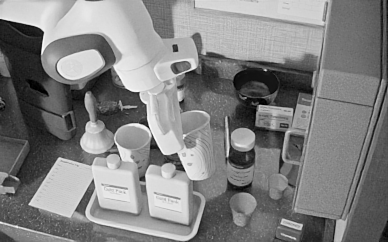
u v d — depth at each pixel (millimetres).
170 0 1430
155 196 1150
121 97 1493
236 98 1426
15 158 1329
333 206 910
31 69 1253
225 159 1326
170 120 902
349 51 756
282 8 1344
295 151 1289
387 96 711
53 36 848
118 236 1187
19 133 1408
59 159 1342
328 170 855
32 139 1393
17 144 1361
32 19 933
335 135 802
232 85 1517
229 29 1444
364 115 762
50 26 879
